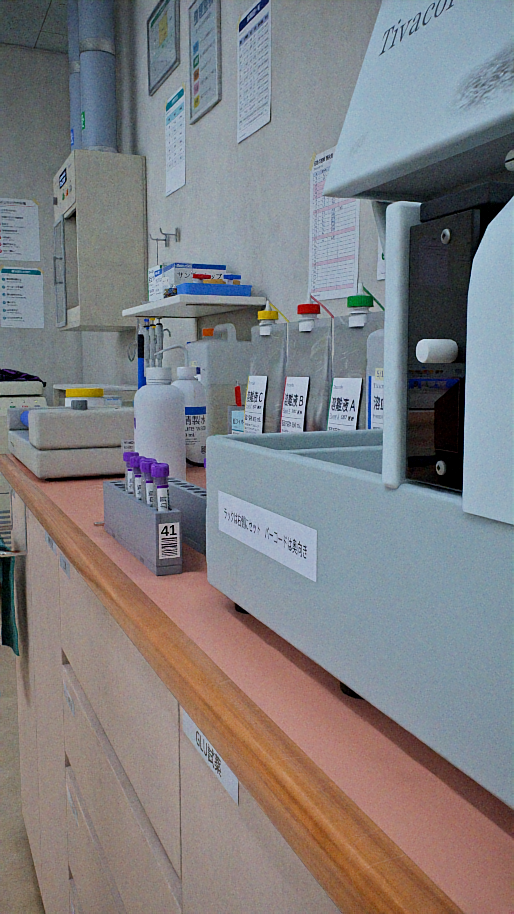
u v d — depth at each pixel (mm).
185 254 2475
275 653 492
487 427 284
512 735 283
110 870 864
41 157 3945
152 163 2762
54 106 3944
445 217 322
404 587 343
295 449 600
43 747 1305
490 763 295
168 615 568
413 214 333
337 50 1549
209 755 504
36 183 3949
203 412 1405
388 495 351
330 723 396
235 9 2011
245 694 430
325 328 1072
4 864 1589
